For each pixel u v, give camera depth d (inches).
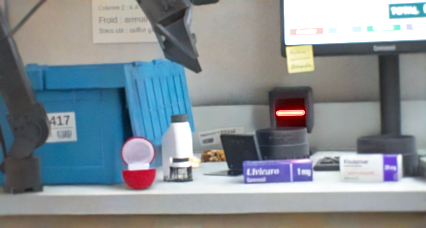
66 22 101.28
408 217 71.43
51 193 75.43
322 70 96.45
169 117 85.83
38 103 75.52
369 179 74.22
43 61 102.02
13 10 102.33
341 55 88.83
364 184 73.10
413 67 94.72
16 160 75.52
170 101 86.80
